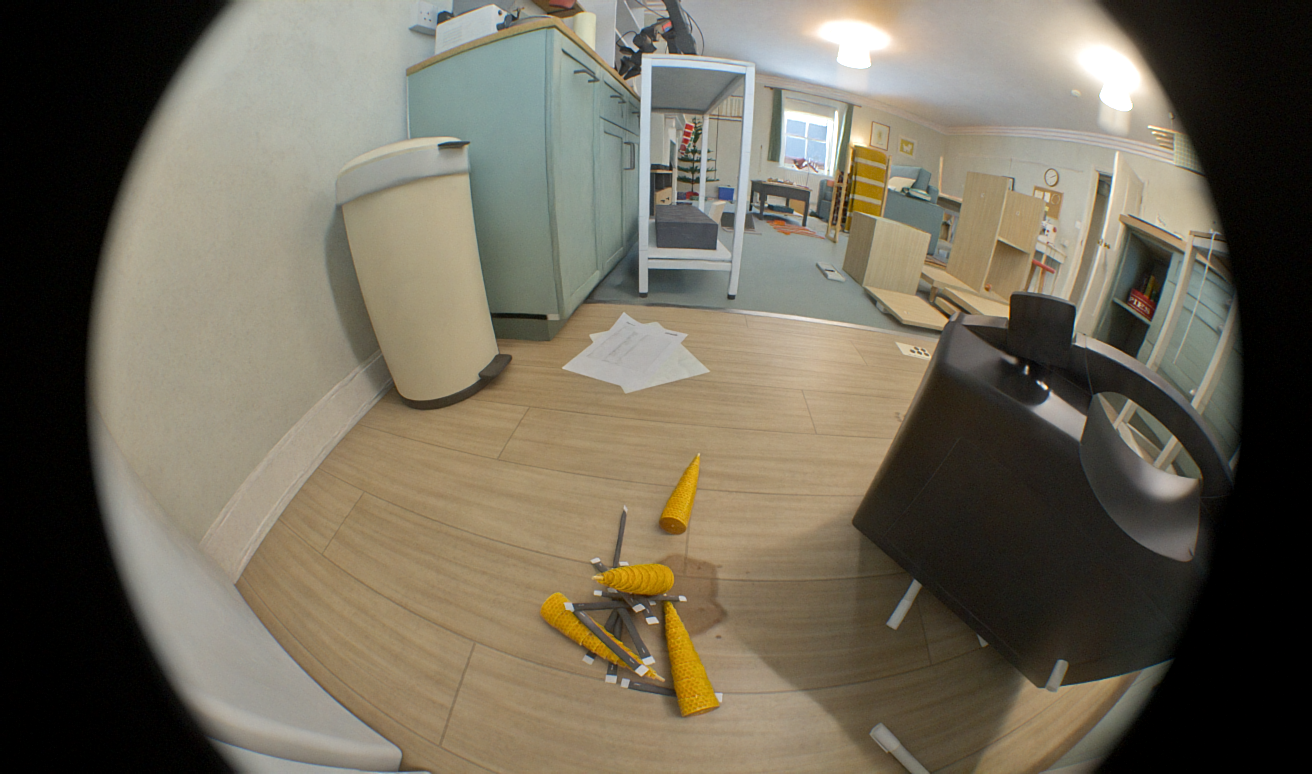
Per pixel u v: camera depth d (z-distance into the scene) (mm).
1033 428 131
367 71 354
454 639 287
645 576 318
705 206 4086
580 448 579
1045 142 1818
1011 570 168
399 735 160
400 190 401
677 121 3182
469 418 626
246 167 192
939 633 277
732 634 327
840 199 2351
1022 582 157
